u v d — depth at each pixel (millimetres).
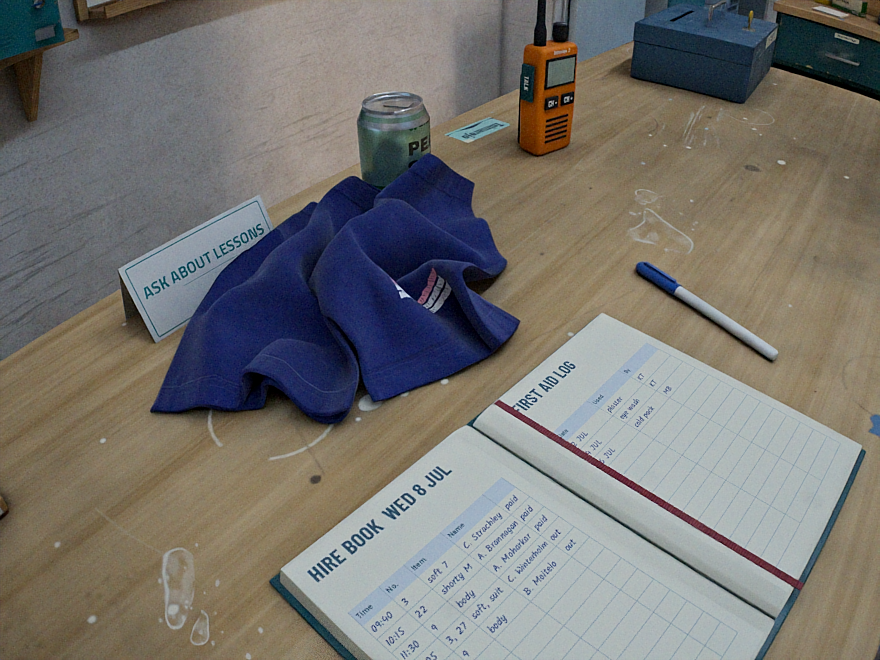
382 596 305
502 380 443
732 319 493
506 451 383
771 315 496
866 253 573
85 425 410
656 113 852
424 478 362
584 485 362
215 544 341
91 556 330
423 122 553
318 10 2141
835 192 676
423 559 321
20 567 319
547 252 570
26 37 1129
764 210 635
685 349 465
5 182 1511
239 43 1949
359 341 428
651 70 952
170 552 336
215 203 2145
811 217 626
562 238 588
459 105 3030
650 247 576
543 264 555
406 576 314
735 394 413
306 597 305
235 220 522
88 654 283
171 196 1989
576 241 584
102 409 423
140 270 466
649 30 917
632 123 819
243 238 529
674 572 311
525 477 362
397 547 327
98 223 1809
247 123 2115
